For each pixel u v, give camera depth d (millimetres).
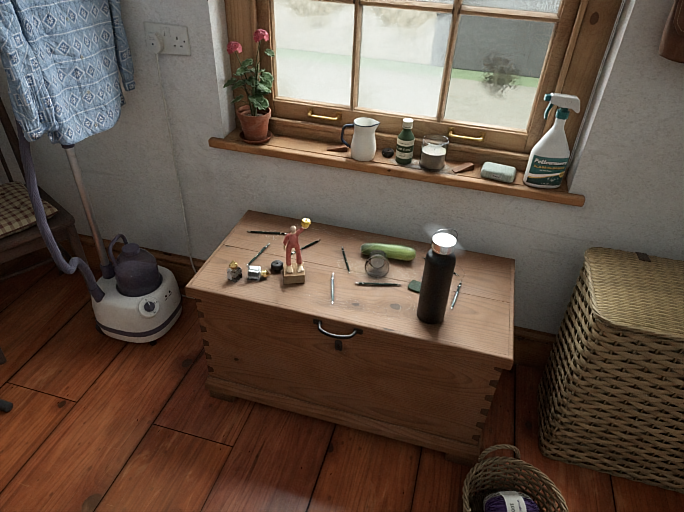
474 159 1608
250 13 1534
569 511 1467
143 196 1964
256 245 1601
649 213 1462
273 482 1506
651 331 1202
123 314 1797
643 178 1410
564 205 1518
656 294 1291
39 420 1648
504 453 1606
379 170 1586
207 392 1754
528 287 1718
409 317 1364
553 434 1530
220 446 1593
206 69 1584
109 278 1886
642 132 1344
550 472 1560
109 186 1983
